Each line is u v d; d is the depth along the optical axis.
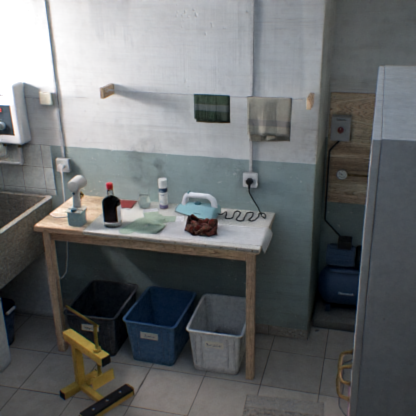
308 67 3.192
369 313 1.394
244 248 3.122
